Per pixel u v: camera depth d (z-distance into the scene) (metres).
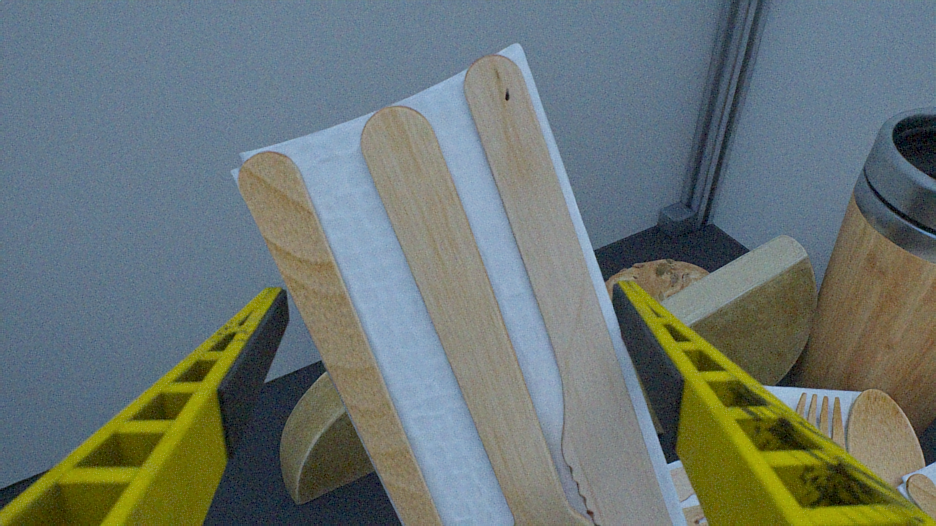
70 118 0.274
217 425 0.116
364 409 0.161
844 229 0.313
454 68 0.353
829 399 0.321
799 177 0.441
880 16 0.361
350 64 0.322
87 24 0.258
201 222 0.330
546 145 0.145
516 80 0.141
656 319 0.142
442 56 0.345
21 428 0.343
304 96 0.320
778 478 0.090
